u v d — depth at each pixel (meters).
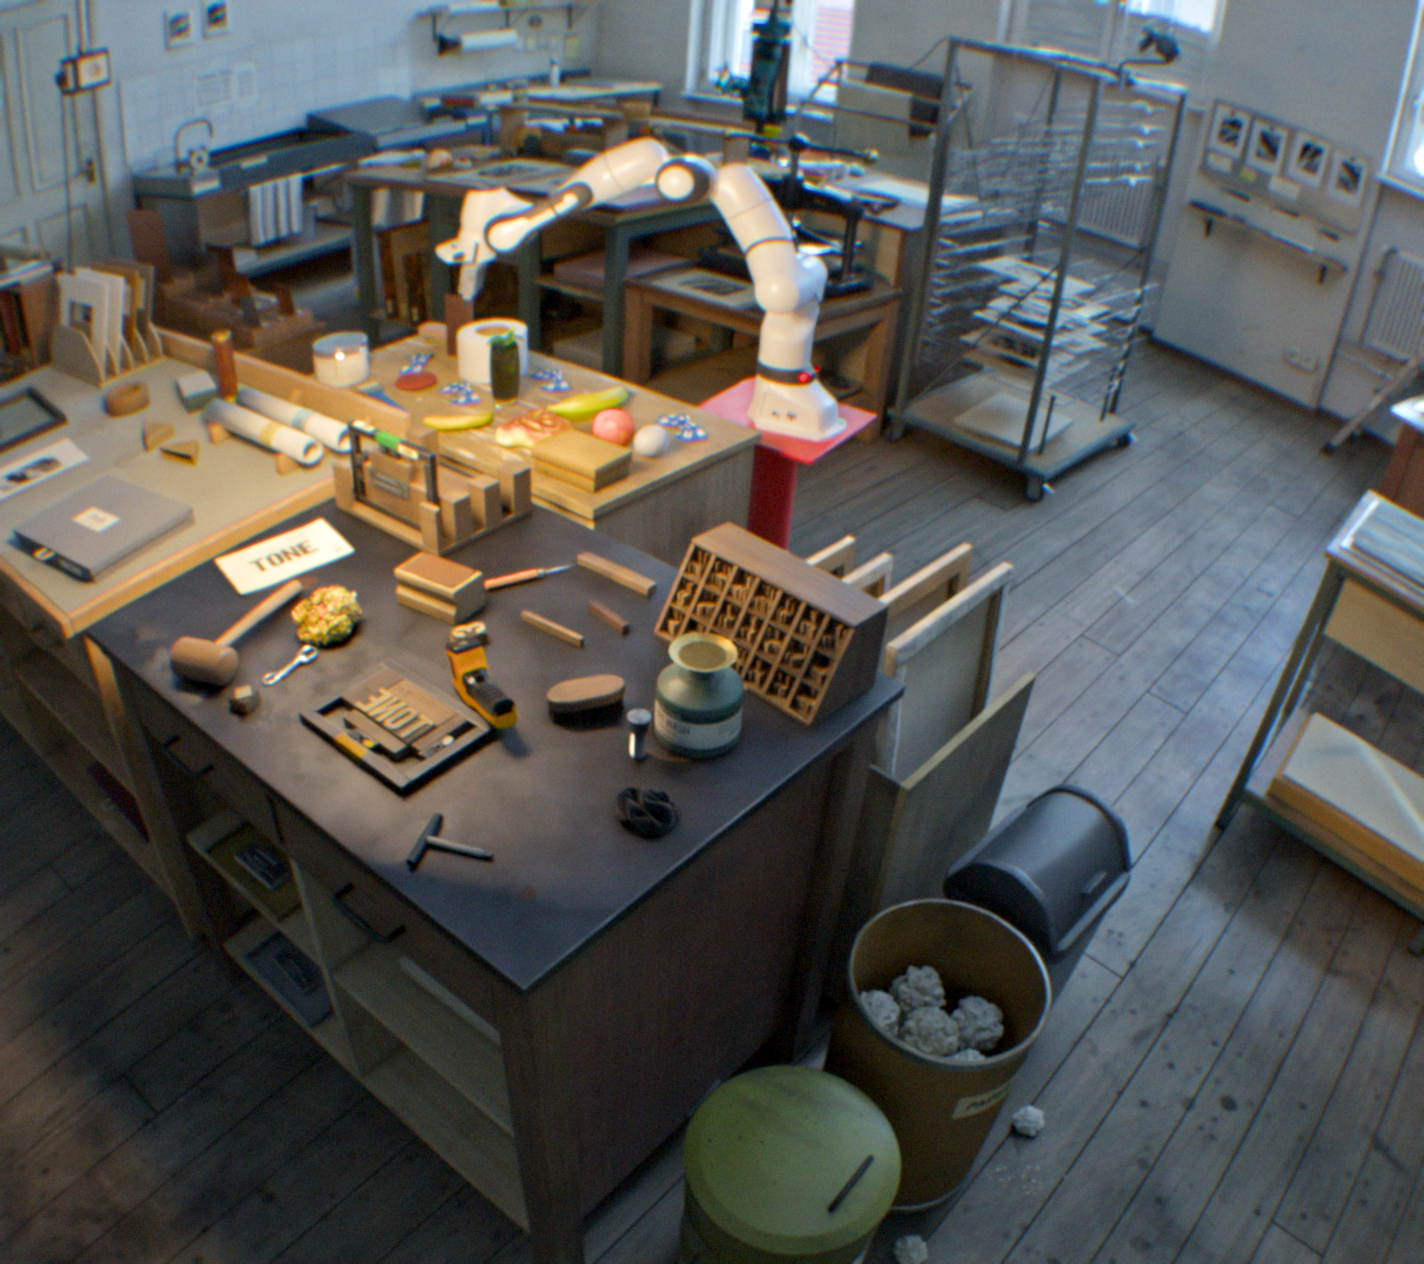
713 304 3.394
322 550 1.816
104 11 3.736
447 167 4.020
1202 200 4.719
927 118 5.218
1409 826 2.585
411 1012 1.786
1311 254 4.414
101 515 1.846
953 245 3.840
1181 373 5.246
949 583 2.046
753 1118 1.660
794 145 3.233
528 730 1.527
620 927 1.379
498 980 1.315
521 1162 1.675
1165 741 3.068
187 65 4.354
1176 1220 2.100
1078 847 1.998
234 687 1.568
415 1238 2.000
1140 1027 2.404
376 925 1.516
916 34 5.013
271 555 1.806
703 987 1.805
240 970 2.335
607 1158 1.881
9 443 2.146
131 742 1.975
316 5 4.641
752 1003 2.026
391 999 1.800
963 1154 1.964
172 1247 1.936
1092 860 2.009
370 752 1.461
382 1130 2.139
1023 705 2.130
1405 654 2.215
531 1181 1.698
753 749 1.526
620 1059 1.701
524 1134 1.591
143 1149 2.061
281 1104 2.156
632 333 3.707
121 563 1.781
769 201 2.002
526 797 1.443
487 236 2.062
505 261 3.875
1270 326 4.951
